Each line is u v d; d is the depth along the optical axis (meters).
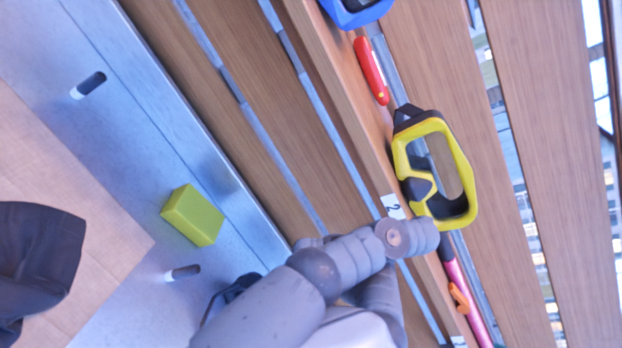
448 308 0.462
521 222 0.613
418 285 0.762
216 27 0.533
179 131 0.620
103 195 0.488
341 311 0.101
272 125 0.611
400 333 0.100
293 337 0.086
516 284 0.698
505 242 0.645
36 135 0.434
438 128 0.366
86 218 0.456
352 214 0.687
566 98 0.482
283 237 0.735
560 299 0.696
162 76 0.563
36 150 0.428
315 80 0.546
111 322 0.447
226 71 0.587
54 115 0.466
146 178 0.569
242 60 0.554
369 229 0.121
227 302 0.636
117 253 0.479
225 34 0.536
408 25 0.473
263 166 0.667
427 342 0.874
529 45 0.456
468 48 0.473
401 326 0.103
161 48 0.573
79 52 0.532
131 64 0.563
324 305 0.099
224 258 0.675
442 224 0.426
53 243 0.409
